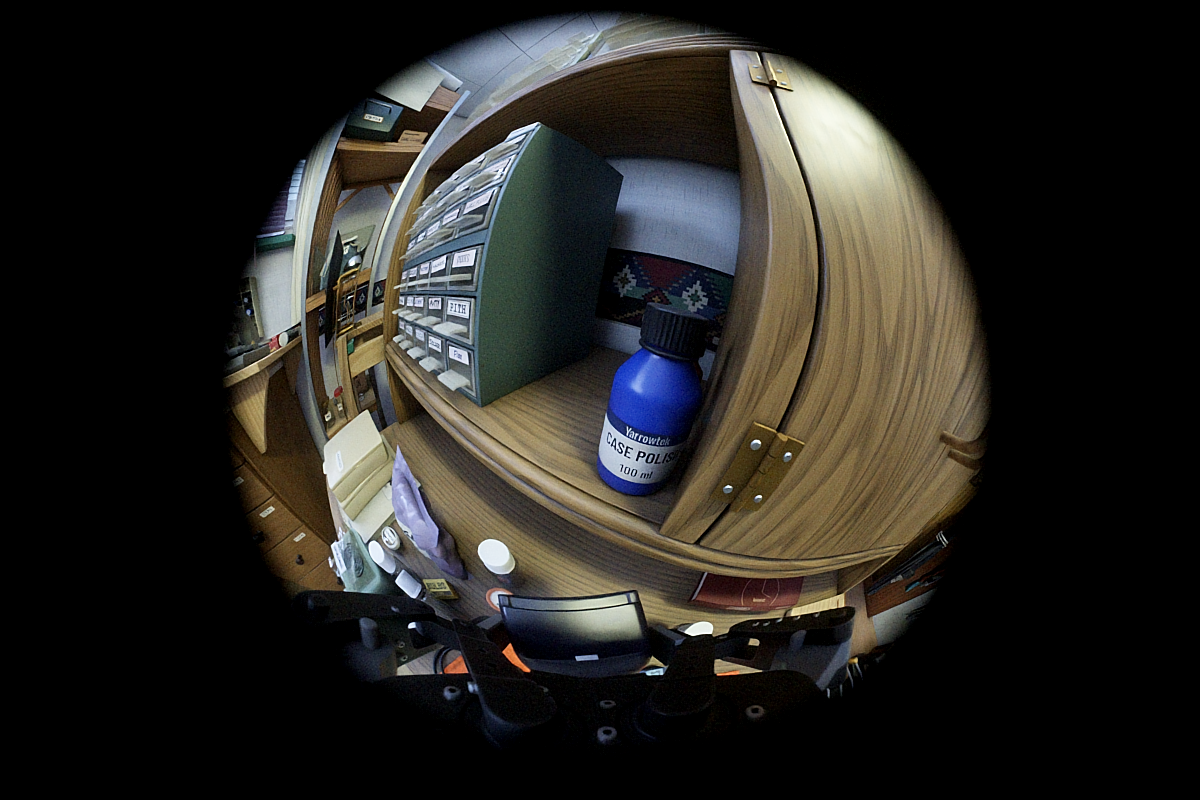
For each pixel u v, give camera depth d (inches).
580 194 6.66
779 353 2.34
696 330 3.81
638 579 8.76
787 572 3.07
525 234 5.77
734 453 3.05
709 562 4.12
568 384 9.71
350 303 14.08
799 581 4.39
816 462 2.36
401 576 2.63
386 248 16.99
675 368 4.15
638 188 10.94
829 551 2.18
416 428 14.36
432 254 6.21
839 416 1.98
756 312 2.47
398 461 6.79
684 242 11.62
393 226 14.76
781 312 2.15
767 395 2.59
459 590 5.44
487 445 5.88
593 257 9.65
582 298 10.31
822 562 2.30
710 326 12.99
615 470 5.01
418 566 5.21
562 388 9.32
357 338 11.77
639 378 4.26
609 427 4.93
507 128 3.03
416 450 12.49
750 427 2.83
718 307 12.34
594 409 8.38
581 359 12.44
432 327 7.70
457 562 6.37
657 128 4.14
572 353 11.38
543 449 6.15
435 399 6.97
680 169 8.88
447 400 7.04
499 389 7.70
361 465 5.90
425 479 10.80
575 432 7.07
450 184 4.92
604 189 7.60
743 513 3.24
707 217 10.18
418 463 11.61
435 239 6.97
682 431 4.47
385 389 31.28
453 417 6.47
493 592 5.84
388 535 5.00
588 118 3.52
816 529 2.47
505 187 3.90
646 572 9.18
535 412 7.58
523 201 4.83
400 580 2.38
